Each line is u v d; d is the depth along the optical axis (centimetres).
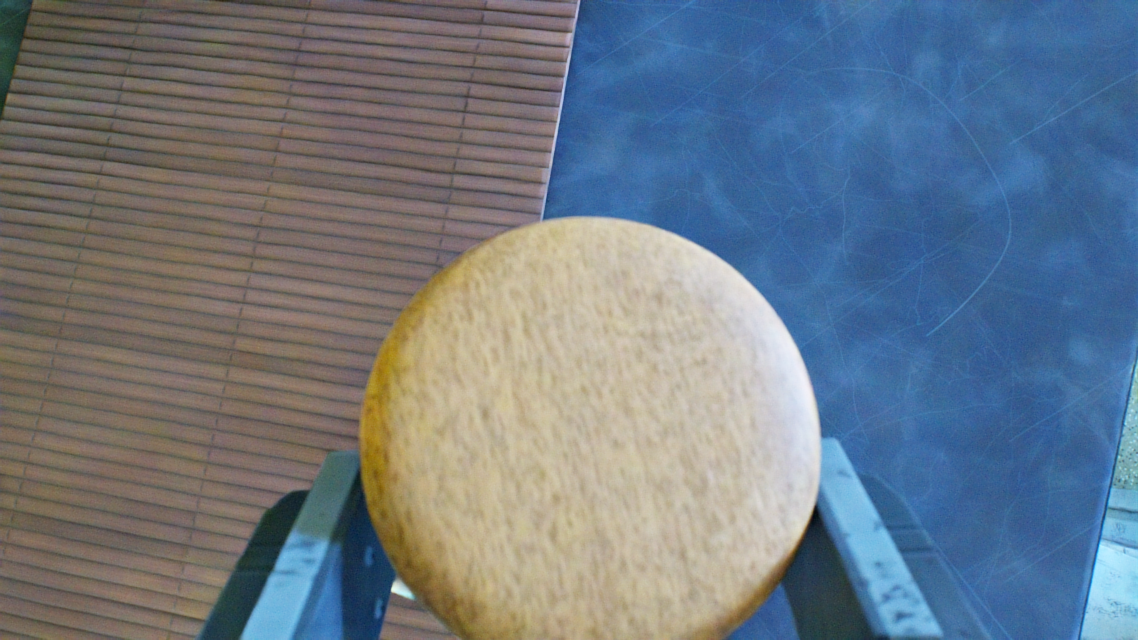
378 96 30.6
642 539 8.9
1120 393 26.1
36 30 33.1
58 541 29.4
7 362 30.8
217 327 29.9
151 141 31.6
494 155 29.7
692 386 9.5
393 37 31.0
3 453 30.2
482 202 29.4
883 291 27.5
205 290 30.2
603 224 10.2
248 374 29.5
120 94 32.1
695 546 8.9
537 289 9.7
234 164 30.9
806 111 28.9
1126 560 101.7
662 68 29.8
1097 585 101.6
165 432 29.5
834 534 9.1
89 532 29.3
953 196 27.8
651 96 29.7
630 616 8.7
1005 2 28.6
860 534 9.1
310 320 29.5
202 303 30.2
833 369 27.3
